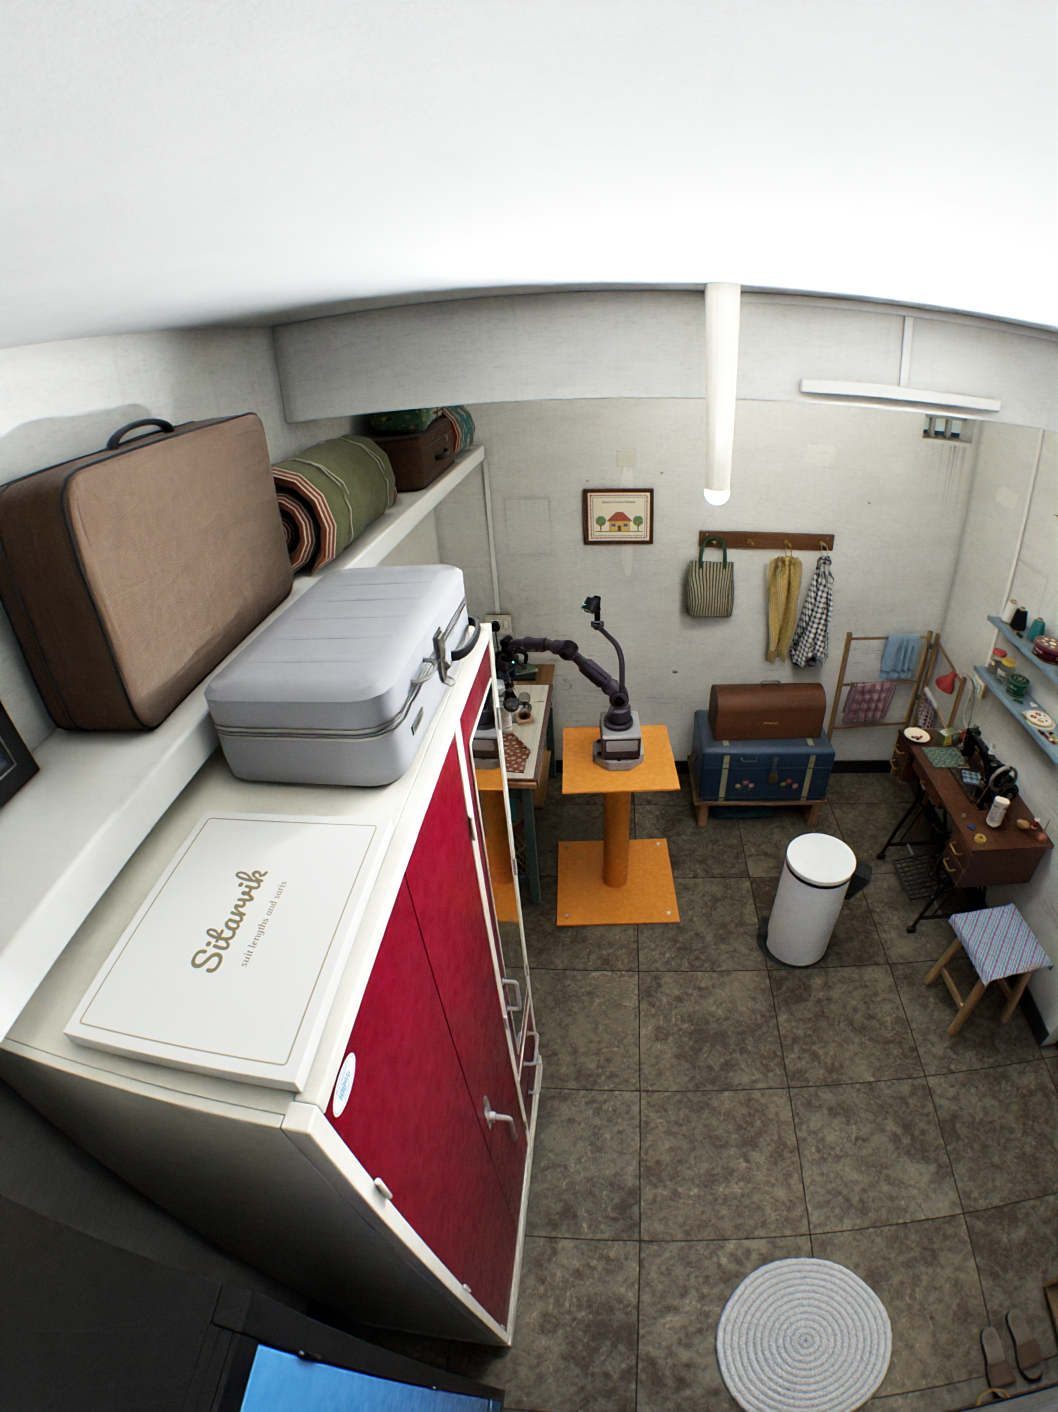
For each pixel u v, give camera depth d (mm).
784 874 2678
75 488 702
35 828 711
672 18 174
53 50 123
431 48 195
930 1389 1241
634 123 304
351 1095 610
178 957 637
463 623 1270
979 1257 1581
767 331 1480
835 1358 1397
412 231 601
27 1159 740
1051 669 2219
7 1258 343
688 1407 1340
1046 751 2221
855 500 3114
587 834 3696
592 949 2997
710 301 1263
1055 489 2270
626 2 163
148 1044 540
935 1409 1181
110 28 123
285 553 1332
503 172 406
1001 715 2820
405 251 722
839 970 2768
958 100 208
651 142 340
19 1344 284
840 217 520
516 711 3322
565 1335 1575
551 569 3482
